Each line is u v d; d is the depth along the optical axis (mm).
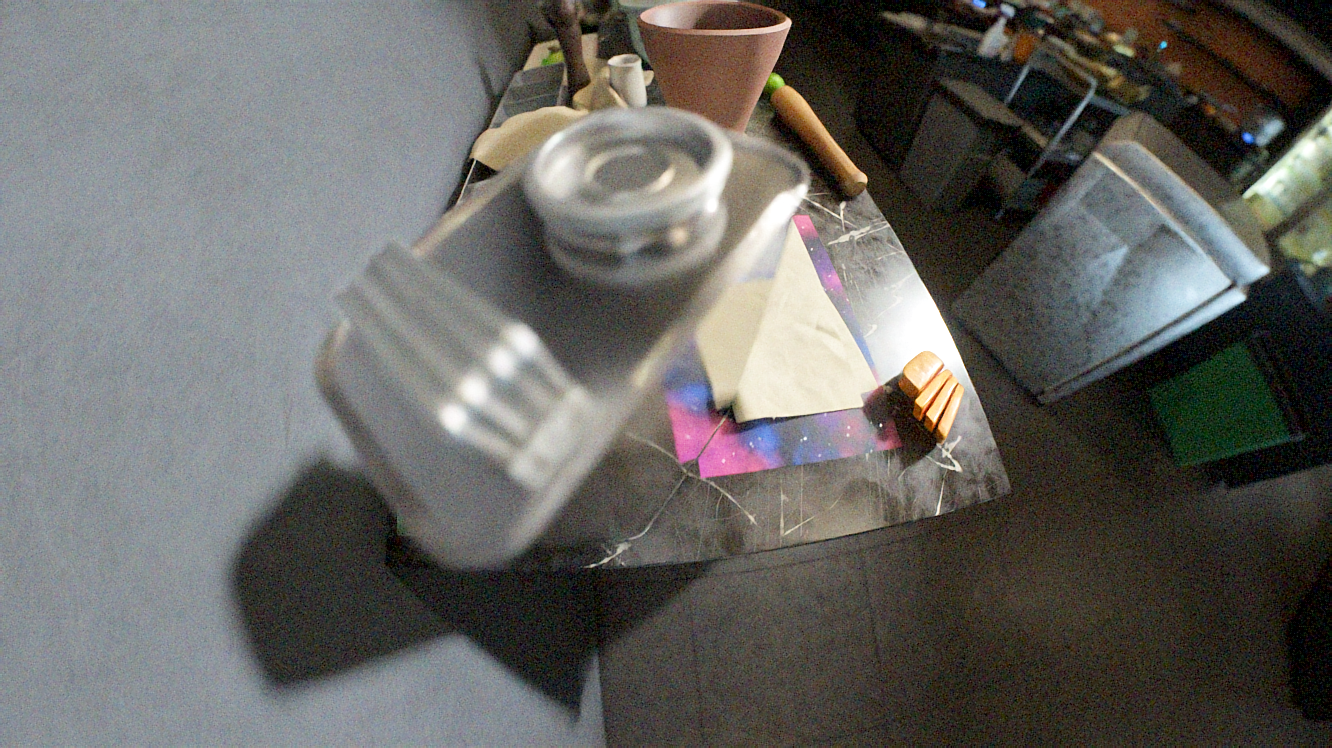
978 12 1506
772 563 1028
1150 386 1084
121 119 76
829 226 418
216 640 118
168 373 123
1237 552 624
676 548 277
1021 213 1645
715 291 91
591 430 77
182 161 119
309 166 225
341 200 268
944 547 976
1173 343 1044
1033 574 877
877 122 1787
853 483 285
